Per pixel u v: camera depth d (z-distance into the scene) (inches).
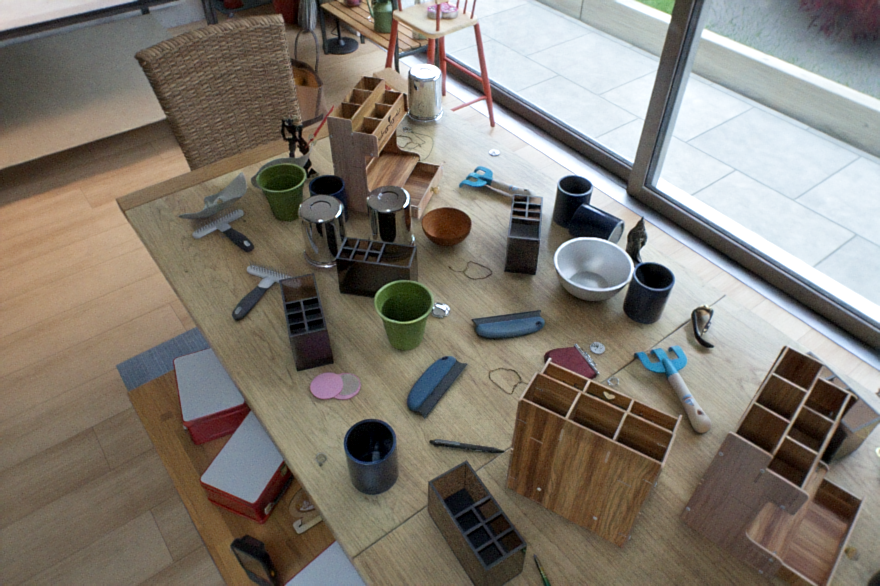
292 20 165.35
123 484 74.82
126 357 88.14
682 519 41.71
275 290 56.47
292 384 49.30
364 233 62.05
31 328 91.74
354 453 43.76
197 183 67.62
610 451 34.77
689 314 54.82
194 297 55.79
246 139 84.98
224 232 61.27
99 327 91.97
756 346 52.36
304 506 51.44
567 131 124.30
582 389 39.27
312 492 43.03
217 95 81.91
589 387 38.81
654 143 105.54
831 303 92.08
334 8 143.97
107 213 110.38
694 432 46.56
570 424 35.14
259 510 51.53
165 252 59.89
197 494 54.86
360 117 59.01
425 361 50.99
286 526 52.93
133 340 90.30
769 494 35.19
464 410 47.74
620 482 36.08
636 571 39.51
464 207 65.05
